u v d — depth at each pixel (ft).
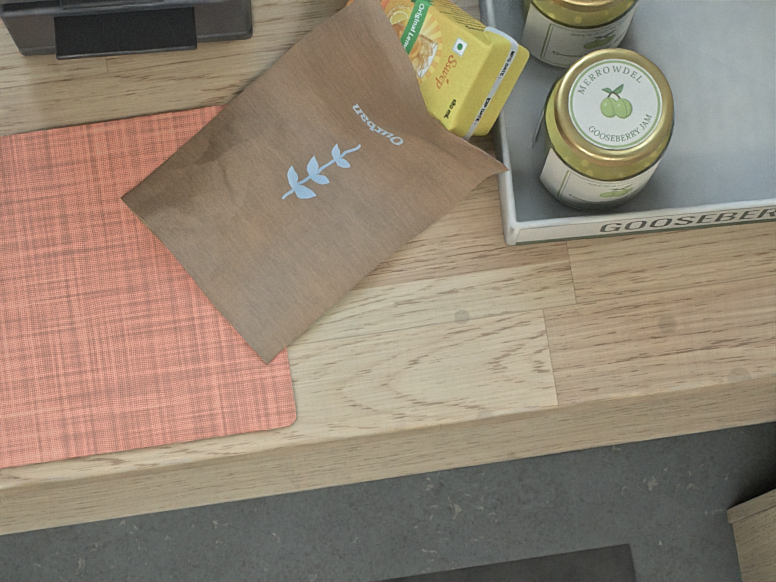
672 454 6.643
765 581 6.150
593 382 3.694
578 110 3.397
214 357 3.695
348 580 6.585
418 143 3.692
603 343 3.705
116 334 3.702
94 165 3.748
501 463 6.640
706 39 3.775
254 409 3.681
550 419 5.940
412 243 3.733
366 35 3.542
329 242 3.694
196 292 3.713
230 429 3.676
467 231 3.736
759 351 3.702
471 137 3.762
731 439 6.650
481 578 6.578
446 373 3.697
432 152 3.695
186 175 3.728
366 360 3.701
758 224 3.737
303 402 3.690
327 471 5.919
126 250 3.724
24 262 3.722
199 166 3.731
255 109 3.752
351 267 3.689
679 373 3.696
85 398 3.684
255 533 6.608
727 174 3.737
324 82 3.699
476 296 3.718
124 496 5.910
